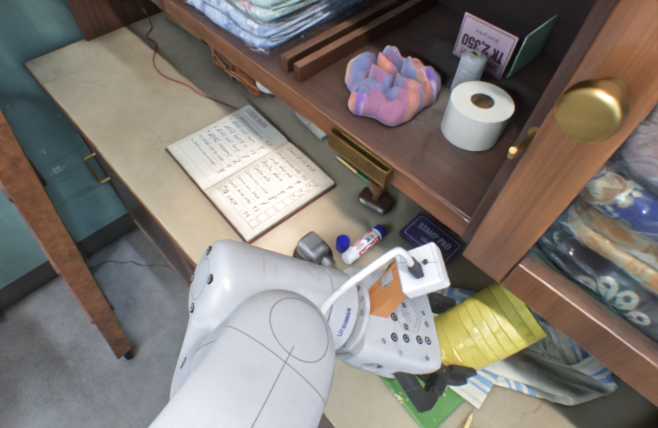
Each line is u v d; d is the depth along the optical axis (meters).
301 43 0.534
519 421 0.593
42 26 1.051
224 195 0.803
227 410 0.196
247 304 0.251
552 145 0.249
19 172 0.750
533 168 0.268
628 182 0.268
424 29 0.560
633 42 0.190
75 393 1.353
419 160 0.419
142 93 0.993
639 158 0.250
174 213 0.791
